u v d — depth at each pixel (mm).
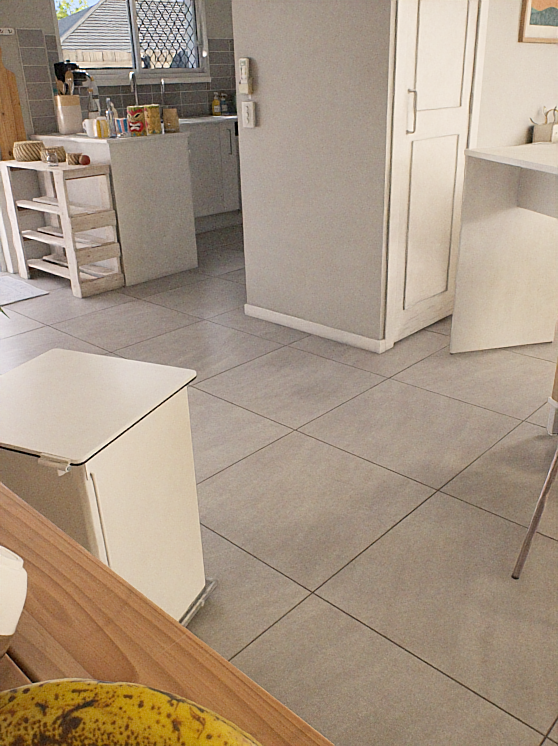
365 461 2244
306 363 3023
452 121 3062
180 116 5855
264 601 1660
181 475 1465
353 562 1782
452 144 3114
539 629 1551
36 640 437
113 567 1274
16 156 4178
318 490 2096
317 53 2828
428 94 2869
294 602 1653
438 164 3071
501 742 1294
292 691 1415
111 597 471
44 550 521
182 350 3213
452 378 2829
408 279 3142
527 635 1535
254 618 1608
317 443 2363
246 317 3627
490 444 2321
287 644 1532
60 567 502
